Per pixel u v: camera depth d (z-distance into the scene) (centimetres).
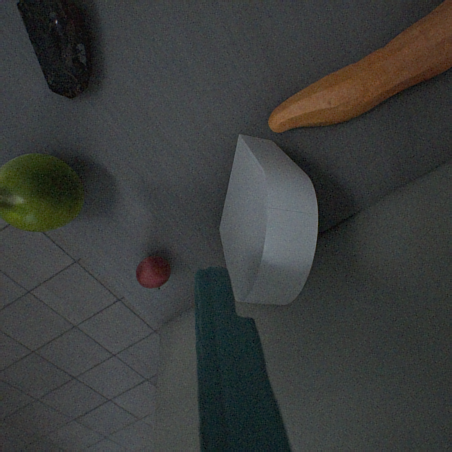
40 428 170.2
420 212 20.7
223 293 8.9
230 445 5.2
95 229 21.0
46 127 17.6
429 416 12.6
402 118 20.4
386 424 13.2
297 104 17.5
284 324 19.9
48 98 16.9
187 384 20.5
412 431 12.6
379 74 16.6
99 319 139.3
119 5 15.4
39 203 15.5
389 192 23.1
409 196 22.4
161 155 19.3
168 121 18.4
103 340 145.7
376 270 19.2
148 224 21.4
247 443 5.2
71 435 177.4
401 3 17.2
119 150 18.8
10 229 112.9
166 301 25.0
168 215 21.3
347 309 18.3
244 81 17.9
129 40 16.2
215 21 16.3
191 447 17.1
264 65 17.7
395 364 14.7
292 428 15.1
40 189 15.5
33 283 125.3
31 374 149.5
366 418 13.7
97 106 17.4
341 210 23.2
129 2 15.4
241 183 17.1
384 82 16.7
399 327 15.9
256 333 7.6
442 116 20.8
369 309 17.5
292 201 12.7
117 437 184.9
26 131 17.5
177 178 20.1
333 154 20.9
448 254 17.4
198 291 9.0
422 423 12.6
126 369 157.6
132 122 18.1
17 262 119.7
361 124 20.2
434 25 15.8
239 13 16.3
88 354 148.7
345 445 13.4
